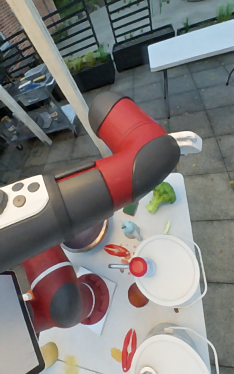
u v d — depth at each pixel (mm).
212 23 2358
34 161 2644
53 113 2323
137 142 188
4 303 343
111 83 3118
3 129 3768
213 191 1469
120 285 697
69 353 625
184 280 482
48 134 2923
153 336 434
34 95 1952
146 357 418
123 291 682
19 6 754
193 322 556
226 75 2187
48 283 411
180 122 2022
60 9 2397
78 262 812
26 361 284
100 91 3095
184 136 331
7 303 348
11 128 2604
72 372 589
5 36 4529
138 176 171
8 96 1904
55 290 404
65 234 157
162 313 599
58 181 160
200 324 546
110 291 683
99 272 754
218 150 1656
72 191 151
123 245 782
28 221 139
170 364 395
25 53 5269
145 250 564
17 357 278
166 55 1569
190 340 485
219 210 1371
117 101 240
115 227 842
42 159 2595
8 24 4644
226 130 1743
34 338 333
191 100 2158
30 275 438
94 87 3266
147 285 508
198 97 2144
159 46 1722
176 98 2277
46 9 6574
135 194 179
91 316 645
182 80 2445
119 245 789
